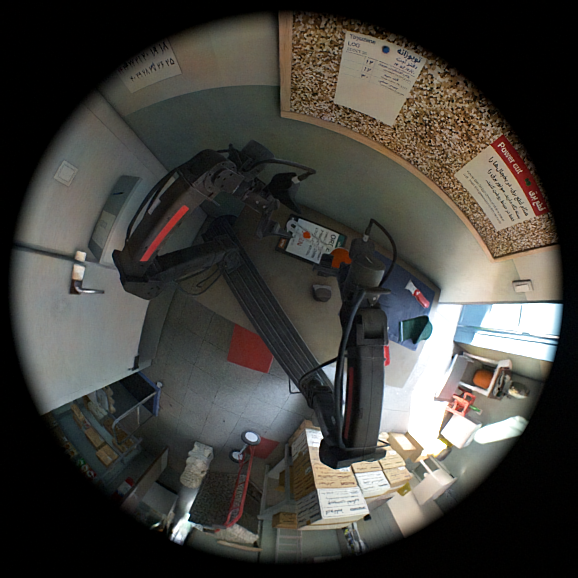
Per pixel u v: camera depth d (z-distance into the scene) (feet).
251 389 4.395
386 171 1.011
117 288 2.252
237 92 0.648
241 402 4.361
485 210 0.509
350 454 0.496
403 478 1.565
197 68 0.326
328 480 1.882
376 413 0.596
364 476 1.986
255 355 3.023
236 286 1.983
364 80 0.317
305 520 0.861
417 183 0.911
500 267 0.714
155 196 0.681
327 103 0.611
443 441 3.482
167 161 2.008
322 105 0.643
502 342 1.814
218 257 1.484
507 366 1.441
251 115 0.924
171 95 0.559
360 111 0.571
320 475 2.052
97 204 1.210
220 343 4.480
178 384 4.372
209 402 4.346
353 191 1.483
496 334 2.184
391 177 1.039
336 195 1.685
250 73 0.444
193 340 4.479
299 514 1.081
